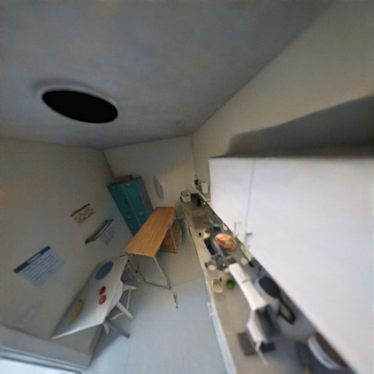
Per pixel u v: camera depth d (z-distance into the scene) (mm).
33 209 831
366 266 204
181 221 2764
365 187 185
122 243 1884
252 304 423
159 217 1716
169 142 2064
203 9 269
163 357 924
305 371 439
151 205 2498
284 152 416
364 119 300
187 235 2254
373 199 180
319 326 312
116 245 1711
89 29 267
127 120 860
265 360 485
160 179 2339
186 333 1026
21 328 654
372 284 201
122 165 2083
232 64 468
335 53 321
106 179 1846
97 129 935
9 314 624
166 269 1646
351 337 248
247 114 683
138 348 991
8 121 586
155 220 1652
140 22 272
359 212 197
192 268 1593
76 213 1168
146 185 2338
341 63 315
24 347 643
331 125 359
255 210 465
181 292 1338
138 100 611
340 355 419
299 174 276
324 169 230
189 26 299
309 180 259
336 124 349
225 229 1267
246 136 732
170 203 2640
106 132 1056
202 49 374
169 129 1380
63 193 1081
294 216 312
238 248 1029
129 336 1067
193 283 1408
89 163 1533
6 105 468
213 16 287
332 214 233
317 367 451
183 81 520
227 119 891
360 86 295
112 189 1791
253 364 481
